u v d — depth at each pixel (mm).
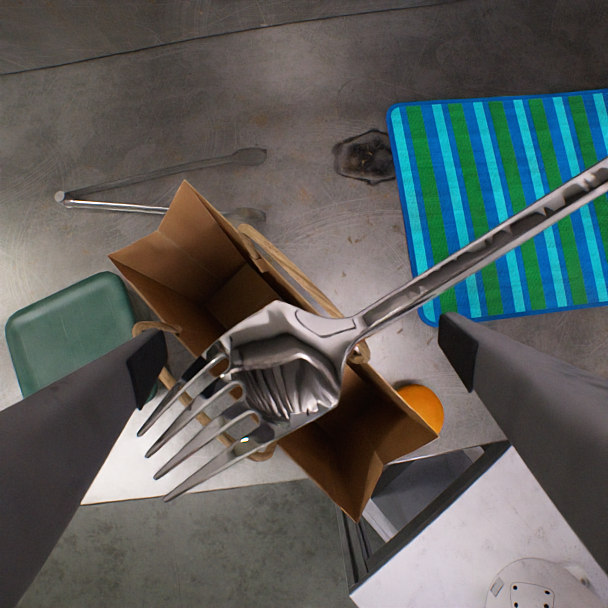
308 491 1195
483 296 502
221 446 487
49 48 537
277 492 1196
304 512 1186
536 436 56
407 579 528
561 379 56
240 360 84
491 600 513
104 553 1177
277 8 538
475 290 503
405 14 569
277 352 83
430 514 564
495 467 548
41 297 518
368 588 528
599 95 540
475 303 501
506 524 536
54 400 58
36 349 409
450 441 482
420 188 524
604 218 513
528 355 66
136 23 522
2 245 530
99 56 566
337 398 80
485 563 529
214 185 534
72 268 523
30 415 53
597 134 531
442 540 535
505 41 560
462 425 484
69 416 57
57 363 406
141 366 82
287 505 1190
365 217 524
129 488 481
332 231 522
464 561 530
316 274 514
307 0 532
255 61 561
